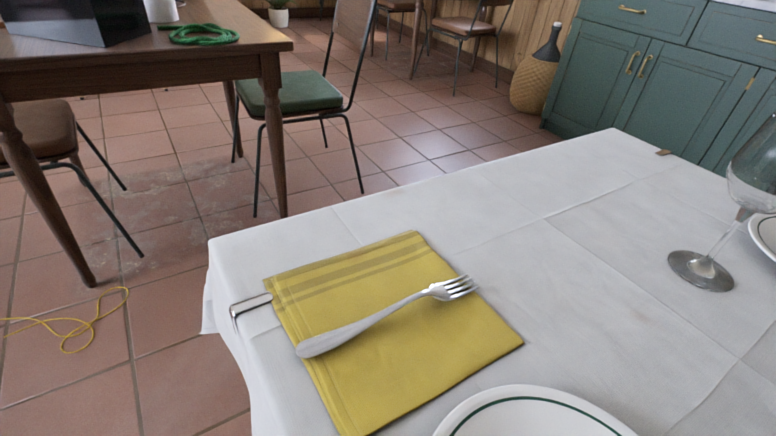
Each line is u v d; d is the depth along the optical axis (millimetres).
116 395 1041
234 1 1537
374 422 306
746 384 365
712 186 665
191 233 1564
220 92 2718
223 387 1083
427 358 357
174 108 2454
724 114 1791
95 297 1283
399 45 4109
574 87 2371
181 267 1417
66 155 1189
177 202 1713
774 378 373
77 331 1178
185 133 2210
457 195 578
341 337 358
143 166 1912
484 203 567
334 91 1660
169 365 1119
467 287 423
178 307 1279
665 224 563
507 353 369
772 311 443
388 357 354
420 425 311
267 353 349
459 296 411
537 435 305
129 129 2192
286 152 2139
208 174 1905
